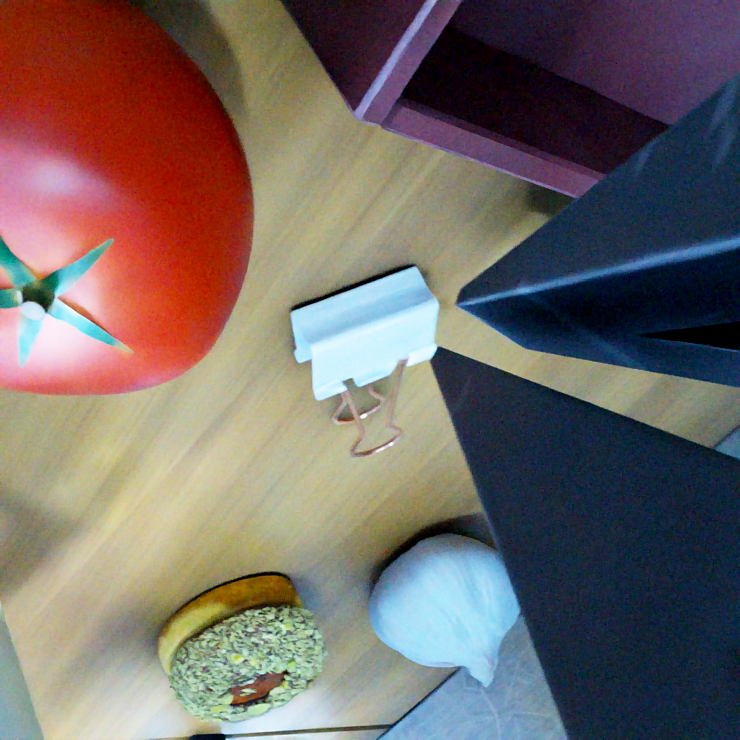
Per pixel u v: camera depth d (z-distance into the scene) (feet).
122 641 1.277
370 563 1.337
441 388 0.326
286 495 1.151
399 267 0.931
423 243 0.918
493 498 0.270
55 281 0.584
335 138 0.797
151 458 1.021
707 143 0.239
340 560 1.305
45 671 1.270
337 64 0.621
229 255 0.610
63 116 0.535
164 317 0.608
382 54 0.594
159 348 0.623
